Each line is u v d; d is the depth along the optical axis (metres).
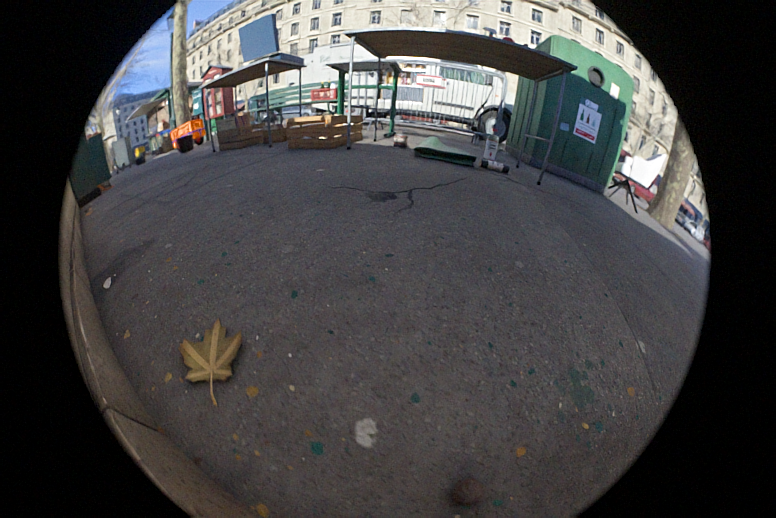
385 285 0.315
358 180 0.709
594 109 1.139
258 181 0.696
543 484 0.090
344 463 0.128
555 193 0.951
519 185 0.922
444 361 0.220
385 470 0.125
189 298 0.248
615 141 1.195
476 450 0.136
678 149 0.981
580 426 0.129
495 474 0.113
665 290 0.312
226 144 1.553
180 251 0.336
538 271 0.364
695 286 0.321
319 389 0.185
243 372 0.183
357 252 0.376
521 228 0.513
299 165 0.881
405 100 3.563
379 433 0.154
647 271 0.396
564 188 1.155
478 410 0.171
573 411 0.147
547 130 1.484
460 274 0.345
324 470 0.120
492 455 0.129
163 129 3.530
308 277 0.316
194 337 0.200
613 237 0.580
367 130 2.645
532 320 0.266
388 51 1.097
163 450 0.066
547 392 0.175
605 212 0.894
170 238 0.372
